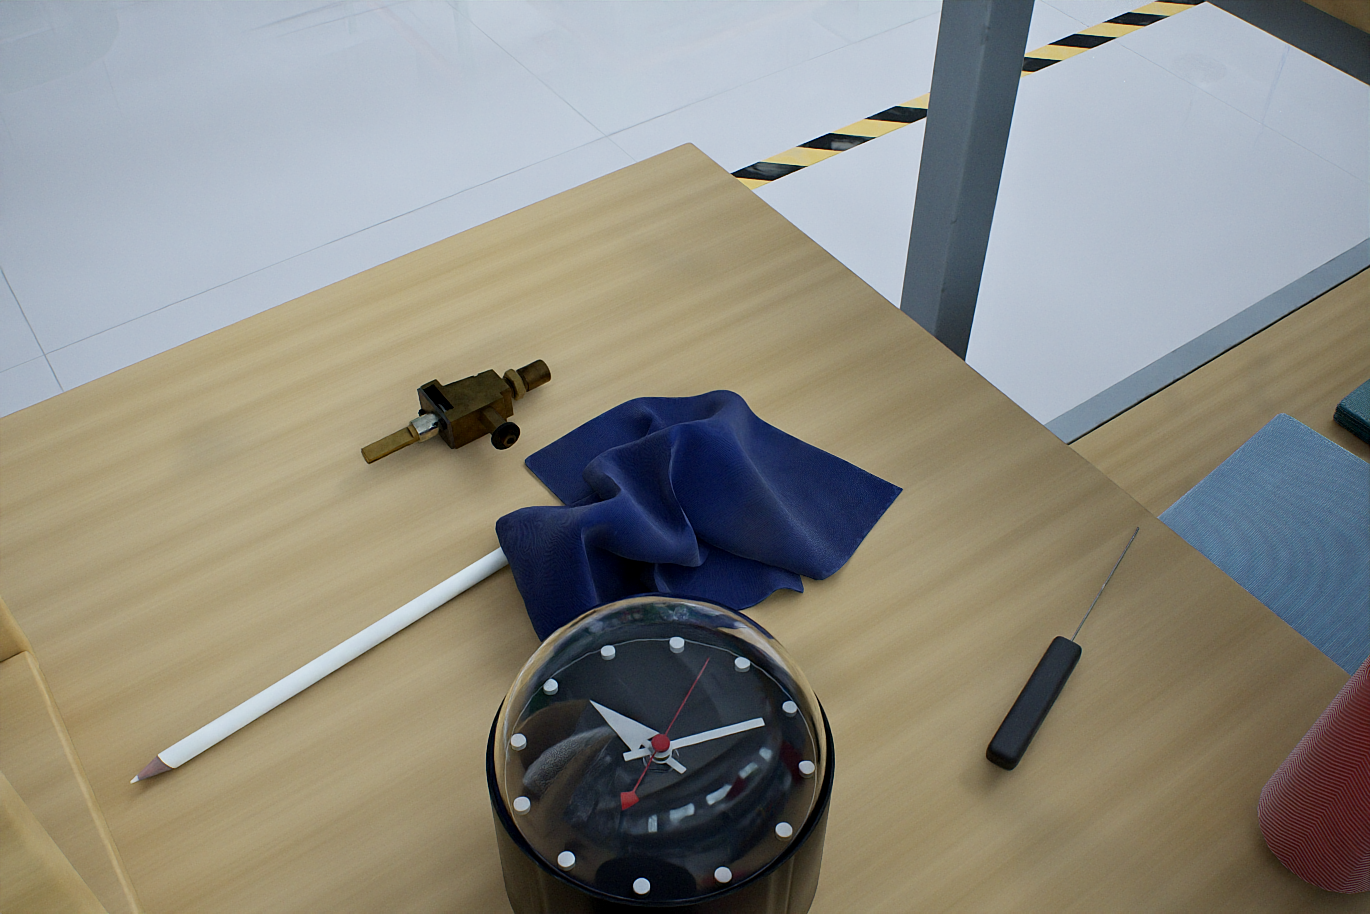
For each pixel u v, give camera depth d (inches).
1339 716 15.95
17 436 23.69
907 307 38.17
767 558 21.23
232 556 21.74
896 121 74.75
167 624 20.79
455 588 20.94
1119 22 82.56
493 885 17.77
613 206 28.32
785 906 16.07
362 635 20.25
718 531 21.40
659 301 26.14
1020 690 19.85
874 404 24.10
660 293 26.31
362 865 17.97
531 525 20.90
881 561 21.59
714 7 84.02
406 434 23.05
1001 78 32.16
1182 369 50.15
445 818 18.46
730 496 21.47
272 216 69.00
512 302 26.15
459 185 70.75
